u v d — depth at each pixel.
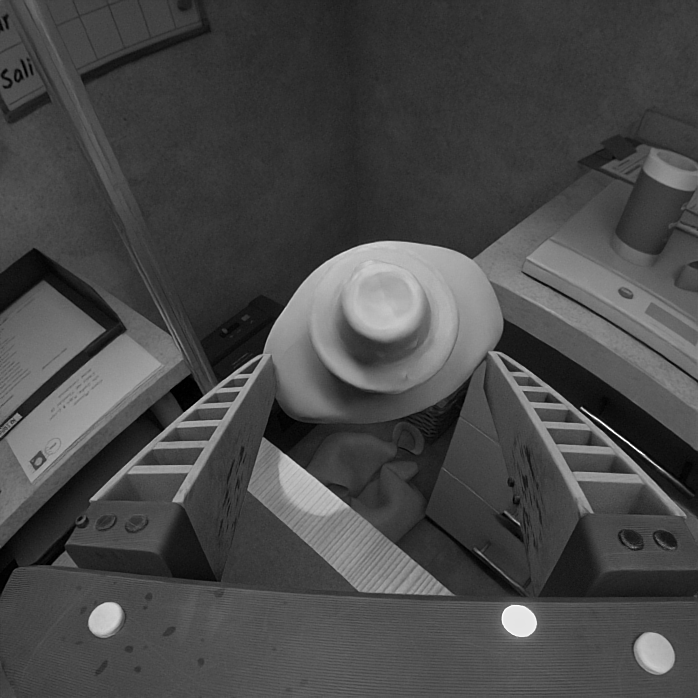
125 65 0.501
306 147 0.873
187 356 0.444
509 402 0.100
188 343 0.428
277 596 0.055
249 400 0.114
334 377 0.121
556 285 0.317
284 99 0.733
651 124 0.423
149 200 0.739
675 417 0.276
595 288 0.293
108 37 0.443
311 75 0.717
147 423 1.124
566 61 0.447
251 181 0.859
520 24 0.444
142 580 0.061
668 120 0.399
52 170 0.568
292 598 0.055
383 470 1.149
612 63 0.400
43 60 0.163
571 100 0.497
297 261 1.158
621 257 0.300
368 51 0.676
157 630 0.054
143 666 0.050
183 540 0.078
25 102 0.448
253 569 0.464
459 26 0.513
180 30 0.495
